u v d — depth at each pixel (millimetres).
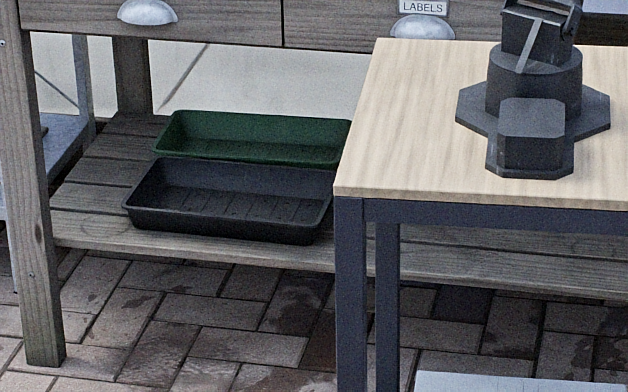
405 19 2502
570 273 2767
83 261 3364
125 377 2977
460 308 3162
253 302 3202
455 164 1990
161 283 3276
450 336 3074
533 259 2812
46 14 2646
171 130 3222
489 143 2019
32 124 2772
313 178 3020
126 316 3166
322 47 2560
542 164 1946
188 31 2601
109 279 3296
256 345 3062
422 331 3092
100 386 2953
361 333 2044
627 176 1950
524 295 3202
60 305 2983
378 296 2533
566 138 2027
